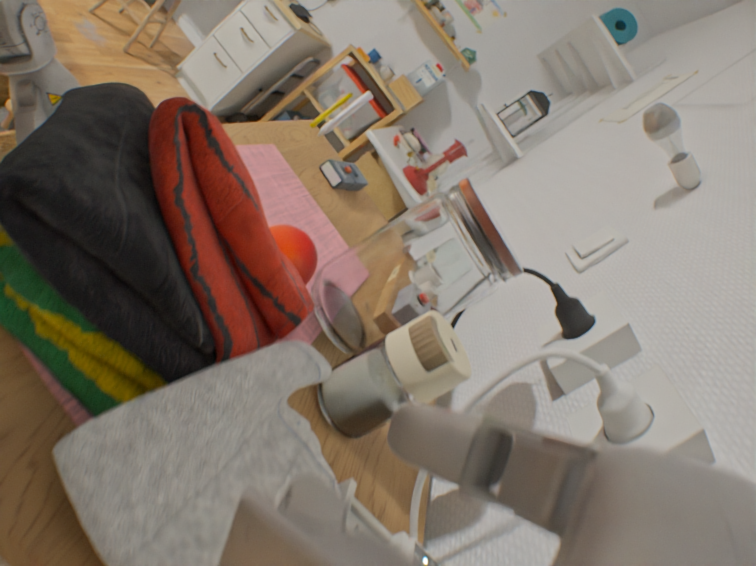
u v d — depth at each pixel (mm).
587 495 72
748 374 274
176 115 195
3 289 163
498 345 596
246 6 2126
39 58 343
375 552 70
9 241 157
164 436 170
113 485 150
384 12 2598
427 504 414
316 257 367
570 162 1145
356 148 2689
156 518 163
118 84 250
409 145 2284
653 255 509
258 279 234
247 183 231
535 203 1042
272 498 218
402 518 346
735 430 248
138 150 216
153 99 2031
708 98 811
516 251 856
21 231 144
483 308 734
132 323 181
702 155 624
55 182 149
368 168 2258
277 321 246
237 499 202
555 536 102
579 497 80
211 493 193
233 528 74
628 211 660
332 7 2632
